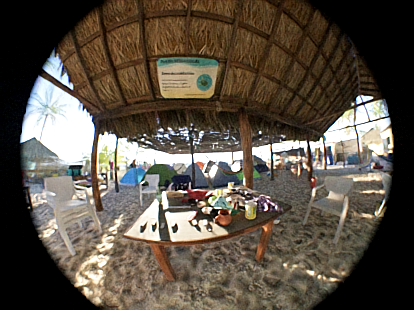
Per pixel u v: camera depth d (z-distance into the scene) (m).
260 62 1.038
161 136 3.940
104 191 2.068
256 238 0.803
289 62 0.860
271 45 0.631
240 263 0.499
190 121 1.940
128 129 1.666
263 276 0.288
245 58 1.008
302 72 0.936
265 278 0.262
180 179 2.256
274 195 2.004
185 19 0.411
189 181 2.205
